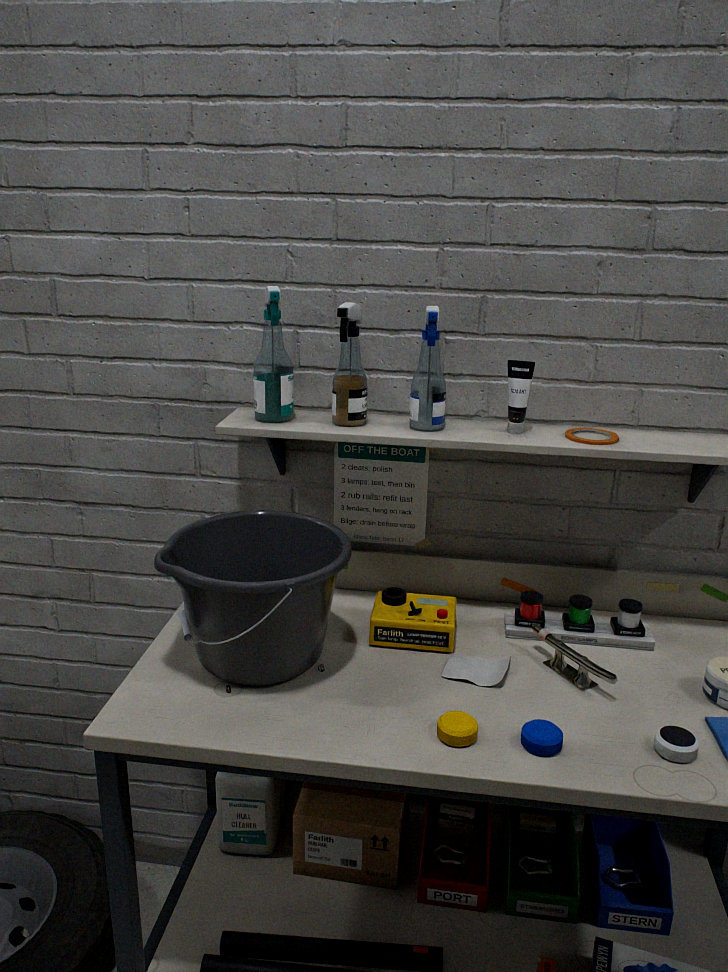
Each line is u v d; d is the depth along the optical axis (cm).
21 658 206.5
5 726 214.5
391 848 174.3
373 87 152.0
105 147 162.4
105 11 154.2
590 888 178.6
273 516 164.0
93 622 199.9
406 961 158.9
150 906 208.0
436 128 152.8
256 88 154.9
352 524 181.4
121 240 168.0
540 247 157.1
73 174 165.0
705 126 146.5
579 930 169.0
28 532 194.1
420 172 155.7
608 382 163.7
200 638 144.9
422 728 136.5
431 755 129.8
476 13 145.7
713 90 144.5
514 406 158.5
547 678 151.9
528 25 145.2
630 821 188.5
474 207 156.4
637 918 167.8
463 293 161.9
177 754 131.6
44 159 164.8
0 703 212.2
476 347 165.1
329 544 157.5
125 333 174.5
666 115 146.8
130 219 166.4
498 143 152.2
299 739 132.9
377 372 169.6
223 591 133.3
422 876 181.2
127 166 163.0
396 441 156.2
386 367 169.0
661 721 139.9
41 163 165.2
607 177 151.5
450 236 158.8
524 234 156.8
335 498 179.9
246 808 181.0
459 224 157.8
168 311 171.6
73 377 179.5
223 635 140.5
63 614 200.3
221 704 141.6
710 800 121.4
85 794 218.3
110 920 187.6
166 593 194.3
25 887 199.5
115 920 148.5
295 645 143.7
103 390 179.5
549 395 166.2
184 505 185.9
